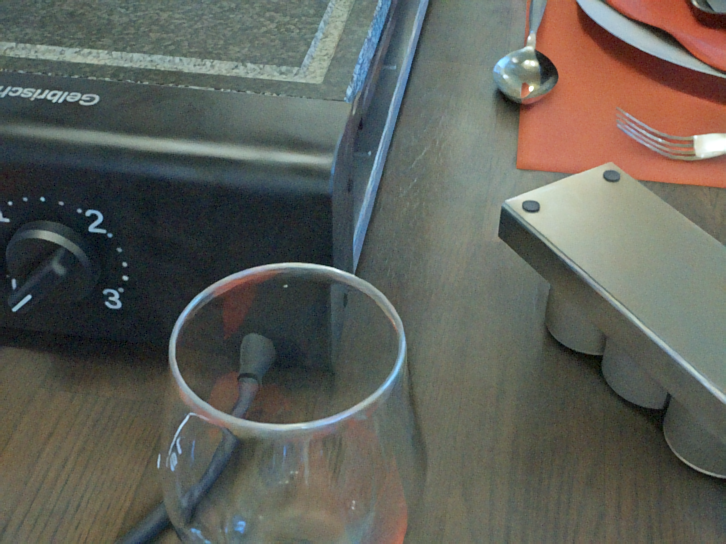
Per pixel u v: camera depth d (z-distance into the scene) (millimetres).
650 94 610
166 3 444
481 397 420
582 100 604
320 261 372
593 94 610
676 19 663
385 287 473
